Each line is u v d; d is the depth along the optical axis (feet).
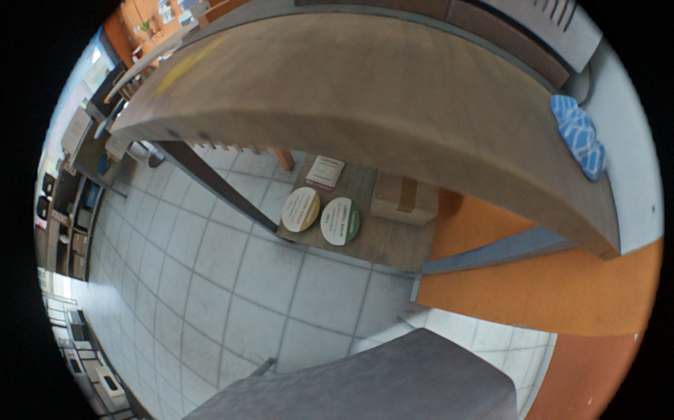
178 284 2.792
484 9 0.291
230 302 2.756
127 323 2.353
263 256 2.982
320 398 0.968
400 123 0.233
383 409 0.706
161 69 0.403
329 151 0.323
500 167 0.224
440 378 0.790
